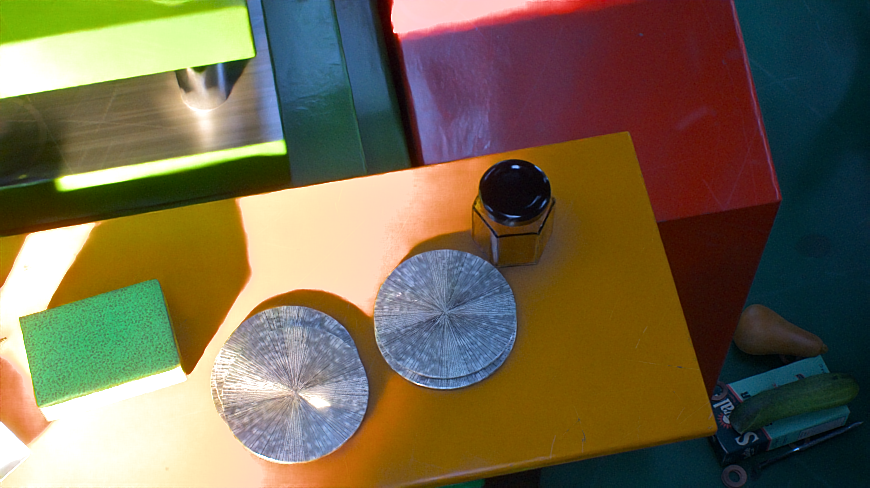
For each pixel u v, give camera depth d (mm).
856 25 2351
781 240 2174
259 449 1061
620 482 2005
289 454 1059
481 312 1113
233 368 1090
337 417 1071
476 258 1134
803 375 2026
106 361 1069
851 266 2153
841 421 2013
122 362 1069
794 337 2030
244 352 1096
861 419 2043
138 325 1081
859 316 2116
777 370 2034
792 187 2215
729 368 2081
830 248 2167
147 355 1071
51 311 1087
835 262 2156
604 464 2017
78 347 1074
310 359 1093
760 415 1963
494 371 1095
